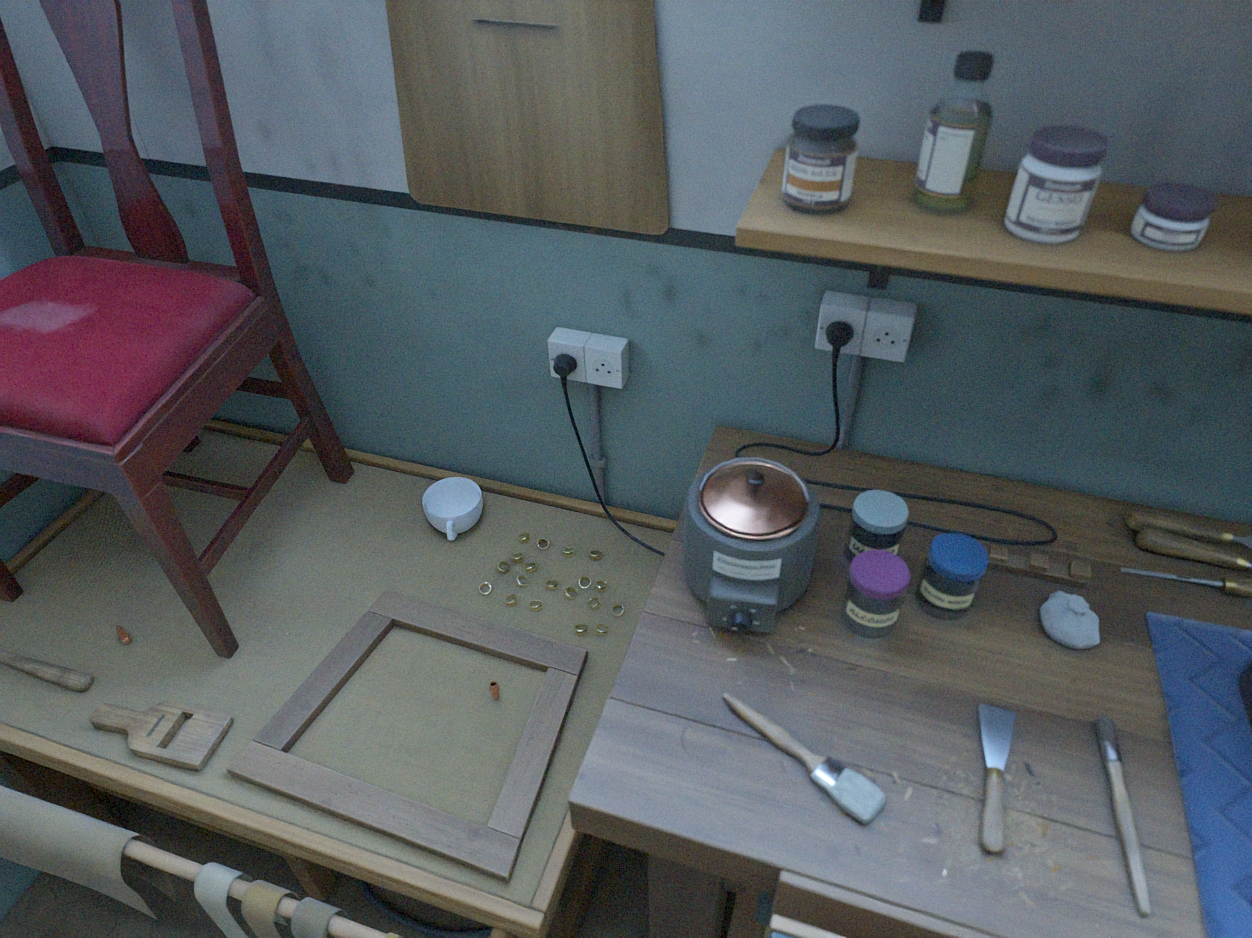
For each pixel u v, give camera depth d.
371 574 1.444
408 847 1.097
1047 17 0.876
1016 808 0.873
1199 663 0.991
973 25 0.901
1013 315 1.089
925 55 0.933
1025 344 1.109
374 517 1.545
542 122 1.114
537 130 1.123
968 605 1.030
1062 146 0.799
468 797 1.146
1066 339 1.088
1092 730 0.937
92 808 1.642
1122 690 0.973
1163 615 1.043
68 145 1.416
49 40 1.292
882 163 1.003
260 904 1.110
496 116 1.129
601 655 1.311
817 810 0.876
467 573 1.441
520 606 1.386
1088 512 1.184
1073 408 1.146
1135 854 0.825
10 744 1.220
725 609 1.010
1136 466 1.172
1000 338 1.115
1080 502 1.198
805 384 1.257
